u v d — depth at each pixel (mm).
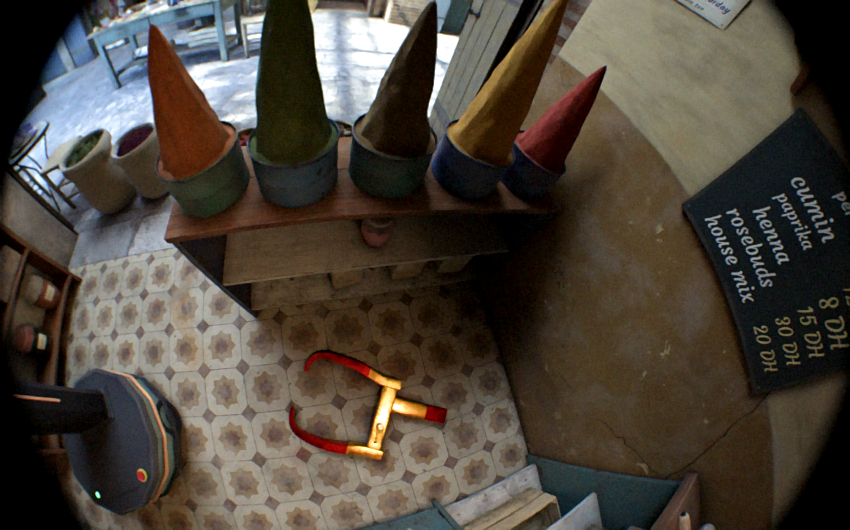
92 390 333
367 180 530
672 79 333
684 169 382
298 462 750
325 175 473
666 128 395
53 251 452
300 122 356
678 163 392
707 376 351
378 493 780
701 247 375
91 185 576
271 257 721
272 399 832
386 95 389
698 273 387
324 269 762
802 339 146
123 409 401
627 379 577
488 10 811
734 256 294
